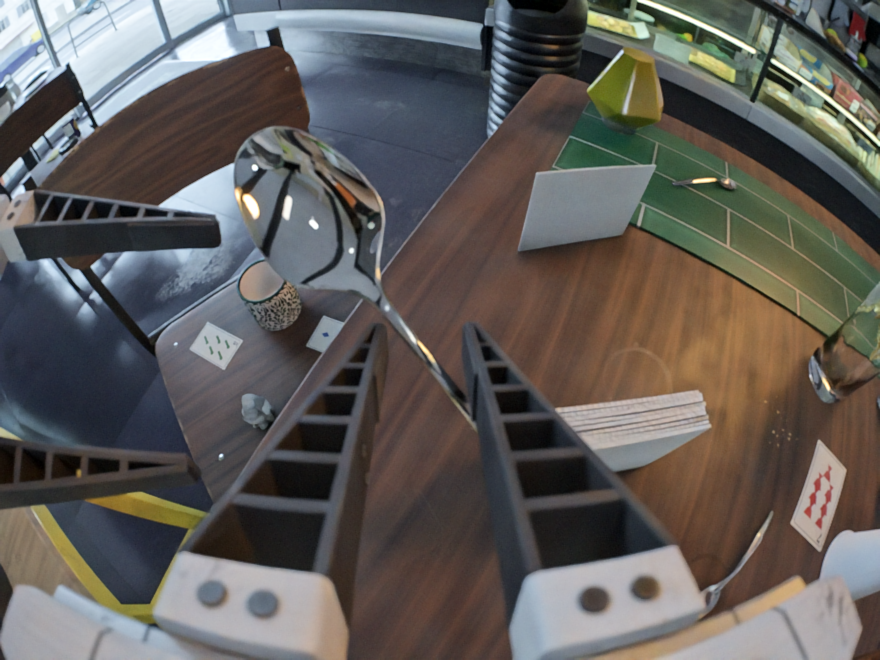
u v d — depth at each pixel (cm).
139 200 52.0
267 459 7.0
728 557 21.3
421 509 24.9
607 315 31.6
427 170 151.4
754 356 29.1
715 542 22.1
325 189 14.0
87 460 7.6
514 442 8.5
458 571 22.9
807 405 26.3
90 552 81.8
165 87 44.1
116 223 11.6
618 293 32.6
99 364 113.8
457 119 169.3
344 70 200.4
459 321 31.6
